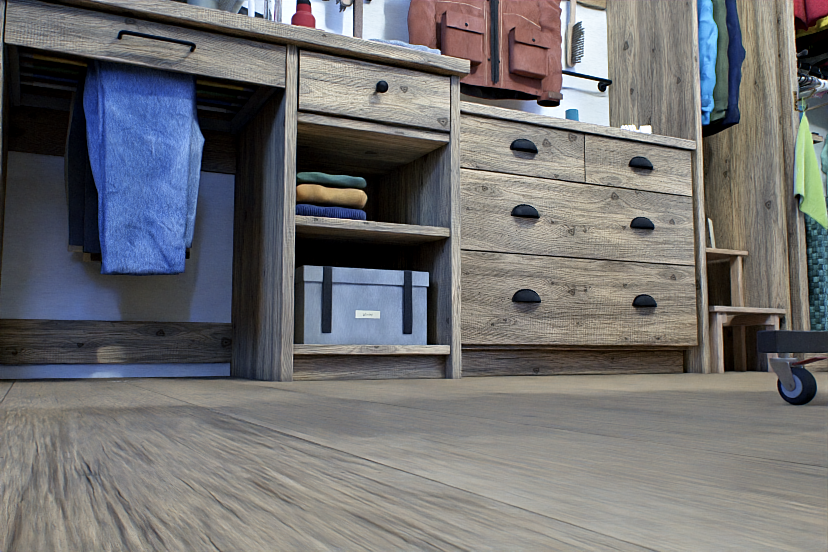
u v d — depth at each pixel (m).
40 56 1.843
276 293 1.888
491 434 0.633
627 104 2.974
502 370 2.277
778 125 2.853
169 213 1.780
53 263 2.111
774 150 2.855
